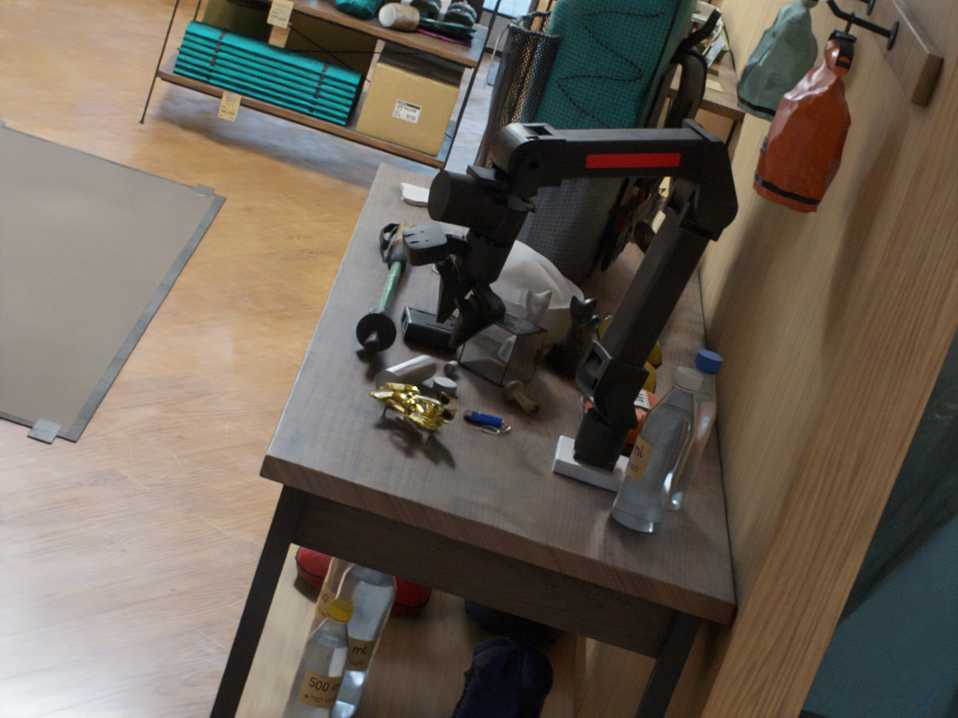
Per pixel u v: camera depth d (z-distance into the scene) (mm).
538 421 3279
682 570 2944
